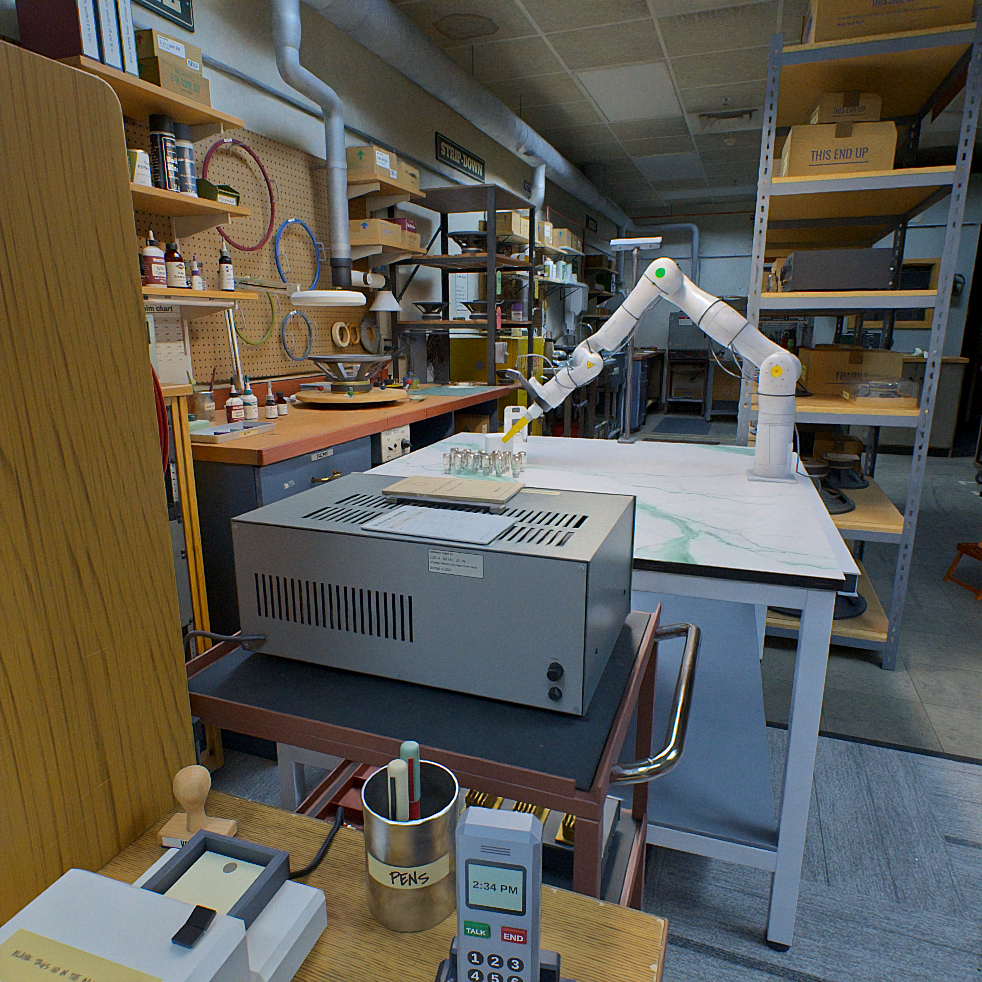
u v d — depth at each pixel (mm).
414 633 746
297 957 492
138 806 630
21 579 508
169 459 1593
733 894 1490
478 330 4920
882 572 3419
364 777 1135
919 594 3140
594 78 4460
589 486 1813
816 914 1439
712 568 1217
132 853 615
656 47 3980
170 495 1638
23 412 499
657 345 9778
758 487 1797
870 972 1310
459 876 402
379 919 540
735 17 3593
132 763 619
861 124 2206
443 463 1968
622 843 995
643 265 9608
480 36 3820
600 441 2511
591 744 672
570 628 679
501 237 4900
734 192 8327
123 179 561
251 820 656
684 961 1333
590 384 5585
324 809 1038
